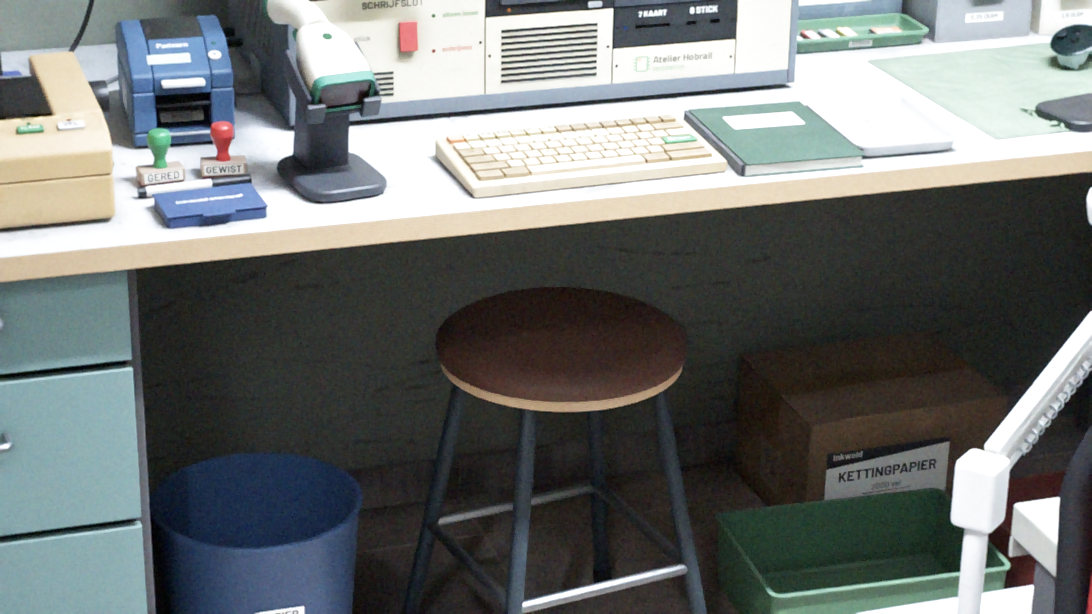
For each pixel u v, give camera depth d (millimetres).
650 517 3609
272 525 3142
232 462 3105
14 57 3168
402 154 2833
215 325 3441
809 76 3143
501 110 2992
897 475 3536
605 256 3595
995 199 3774
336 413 3554
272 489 3126
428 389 3587
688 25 3012
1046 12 3328
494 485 3674
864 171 2805
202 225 2609
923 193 3728
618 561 3482
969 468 1377
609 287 3618
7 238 2564
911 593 3232
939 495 3464
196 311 3423
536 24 2948
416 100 2935
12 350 2589
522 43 2951
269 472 3118
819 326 3760
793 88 3094
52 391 2621
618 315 3089
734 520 3396
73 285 2583
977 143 2904
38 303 2578
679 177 2774
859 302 3767
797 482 3523
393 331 3533
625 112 2992
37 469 2651
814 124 2909
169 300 3404
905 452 3525
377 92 2674
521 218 2686
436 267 3515
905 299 3792
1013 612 1844
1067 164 2886
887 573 3453
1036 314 3882
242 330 3457
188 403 3473
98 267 2552
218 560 2889
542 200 2697
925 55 3235
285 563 2898
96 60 3161
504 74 2959
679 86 3039
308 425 3547
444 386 3594
